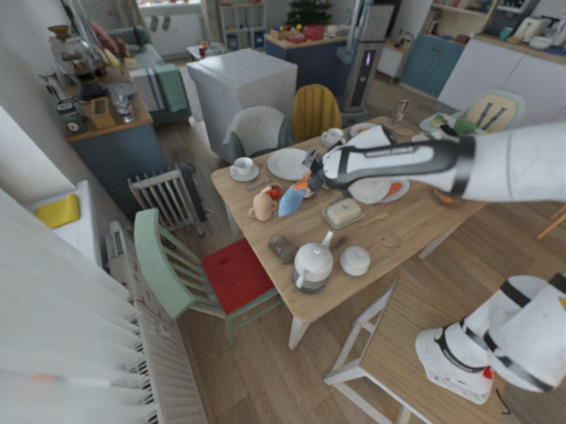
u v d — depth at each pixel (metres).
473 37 2.589
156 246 0.748
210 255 1.174
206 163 2.395
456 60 3.028
